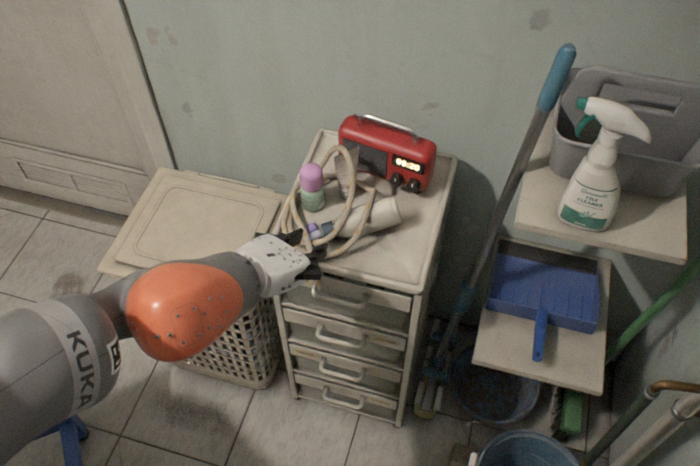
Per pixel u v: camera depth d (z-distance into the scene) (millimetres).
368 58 1283
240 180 1722
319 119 1456
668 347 1484
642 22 1065
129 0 1339
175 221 1511
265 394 1845
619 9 1059
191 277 867
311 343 1526
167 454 1746
